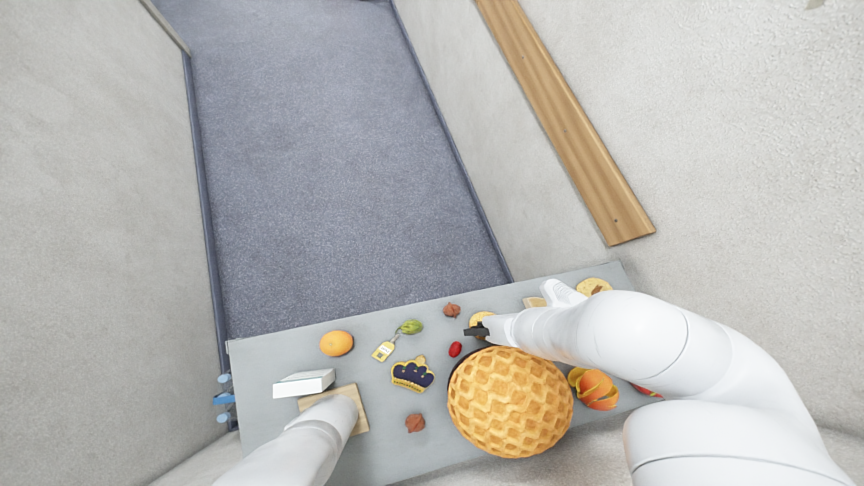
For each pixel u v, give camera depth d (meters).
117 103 1.146
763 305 0.496
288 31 2.002
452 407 0.503
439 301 0.651
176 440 0.948
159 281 1.079
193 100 1.717
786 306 0.466
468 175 1.708
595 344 0.174
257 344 0.585
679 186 0.570
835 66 0.351
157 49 1.535
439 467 0.550
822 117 0.373
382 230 1.603
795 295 0.451
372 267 1.530
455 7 1.236
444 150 1.818
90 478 0.697
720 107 0.471
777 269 0.463
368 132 1.802
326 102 1.842
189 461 0.940
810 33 0.362
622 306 0.174
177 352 1.060
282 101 1.810
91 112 1.015
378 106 1.875
